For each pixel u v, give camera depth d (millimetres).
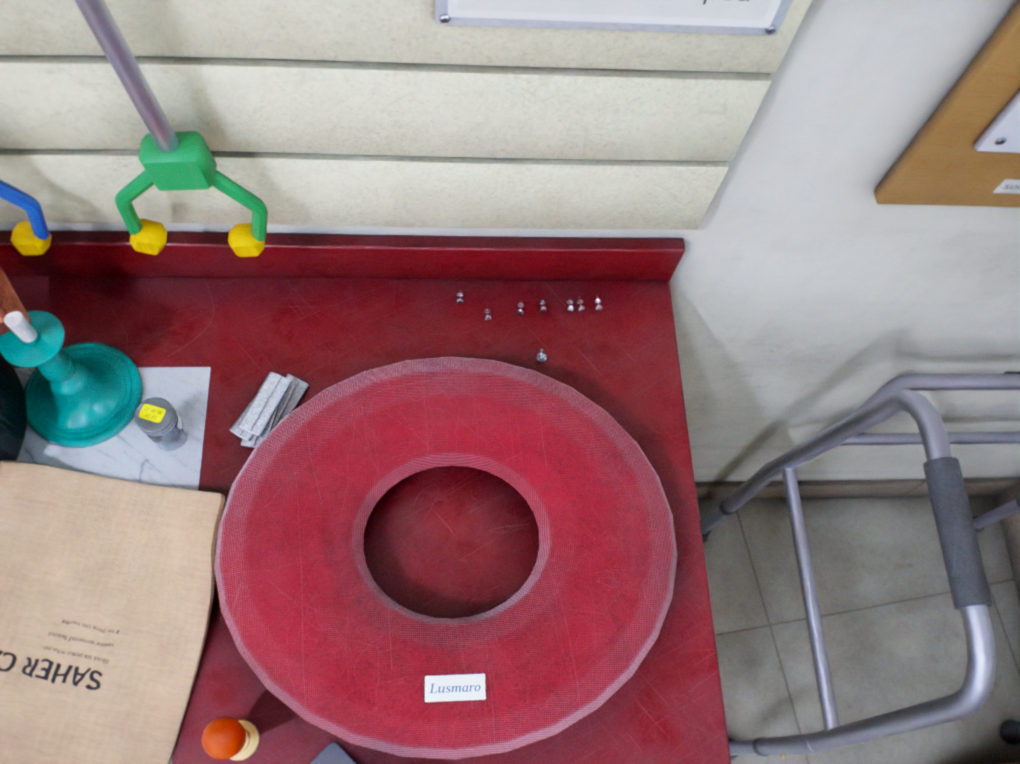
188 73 608
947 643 1665
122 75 549
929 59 654
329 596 698
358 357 853
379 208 763
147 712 713
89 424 795
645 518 745
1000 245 906
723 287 964
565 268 880
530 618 707
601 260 869
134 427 807
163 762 700
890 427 1415
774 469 1296
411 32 582
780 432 1417
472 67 622
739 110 666
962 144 720
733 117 673
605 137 688
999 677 1648
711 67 623
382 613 705
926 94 689
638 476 761
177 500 769
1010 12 605
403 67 617
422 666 682
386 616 705
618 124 674
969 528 884
